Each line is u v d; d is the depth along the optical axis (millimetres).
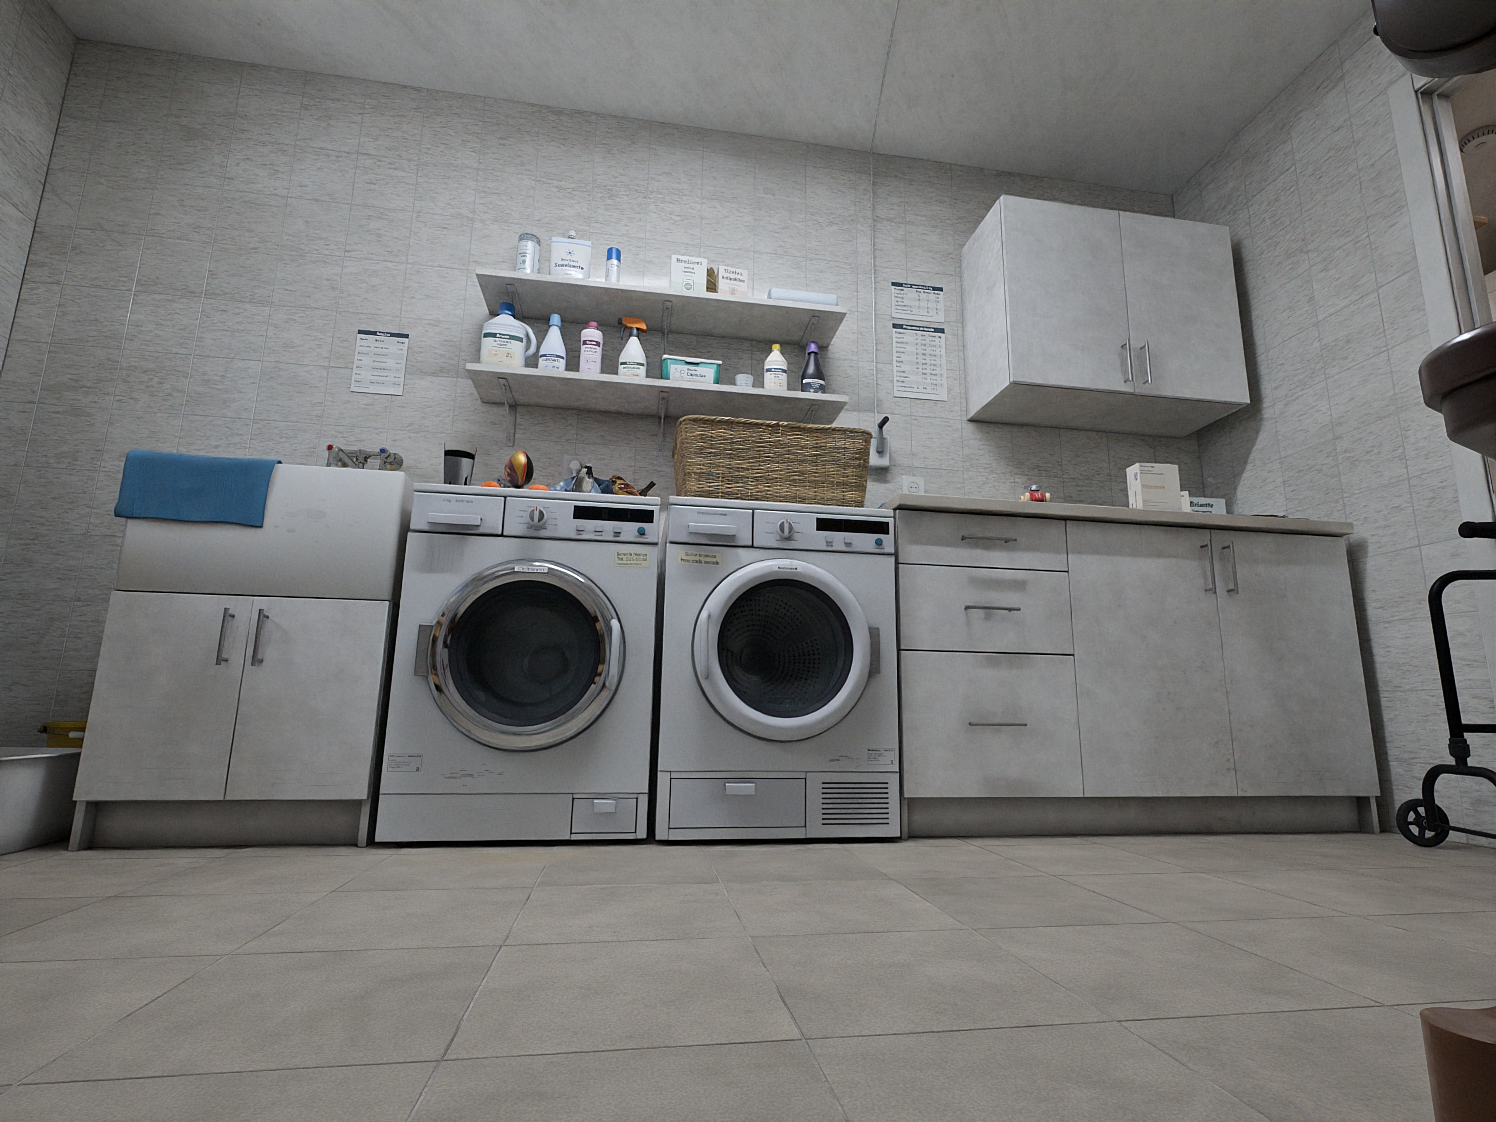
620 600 1816
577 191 2662
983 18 2342
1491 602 1877
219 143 2474
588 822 1709
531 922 1085
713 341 2641
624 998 803
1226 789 2005
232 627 1669
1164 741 2001
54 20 2364
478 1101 588
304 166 2509
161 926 1038
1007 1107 591
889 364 2743
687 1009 776
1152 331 2555
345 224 2495
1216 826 2044
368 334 2434
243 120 2503
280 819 1666
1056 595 2028
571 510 1834
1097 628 2030
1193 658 2063
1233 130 2772
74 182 2371
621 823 1721
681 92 2640
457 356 2474
